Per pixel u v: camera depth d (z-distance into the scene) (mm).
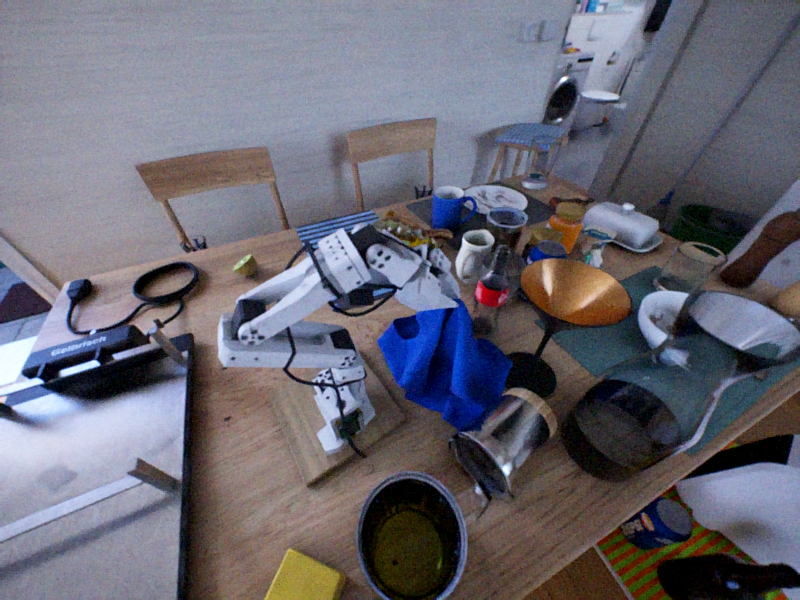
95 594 295
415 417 442
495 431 345
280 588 287
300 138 1240
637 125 2079
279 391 464
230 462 404
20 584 301
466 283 651
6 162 939
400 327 565
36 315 1685
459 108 1443
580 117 3503
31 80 860
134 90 957
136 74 937
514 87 1494
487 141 1625
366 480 384
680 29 1748
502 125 1602
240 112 1104
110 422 421
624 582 519
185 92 1009
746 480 477
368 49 1146
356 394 410
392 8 1099
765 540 492
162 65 949
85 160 1011
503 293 479
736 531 524
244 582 318
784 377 475
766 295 607
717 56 1697
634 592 510
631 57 3815
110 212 1129
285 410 441
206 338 560
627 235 717
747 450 510
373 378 476
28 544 324
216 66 1001
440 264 337
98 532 331
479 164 1698
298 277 286
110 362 445
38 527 303
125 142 1025
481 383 460
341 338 359
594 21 3123
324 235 806
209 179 1065
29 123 909
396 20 1126
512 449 333
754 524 496
